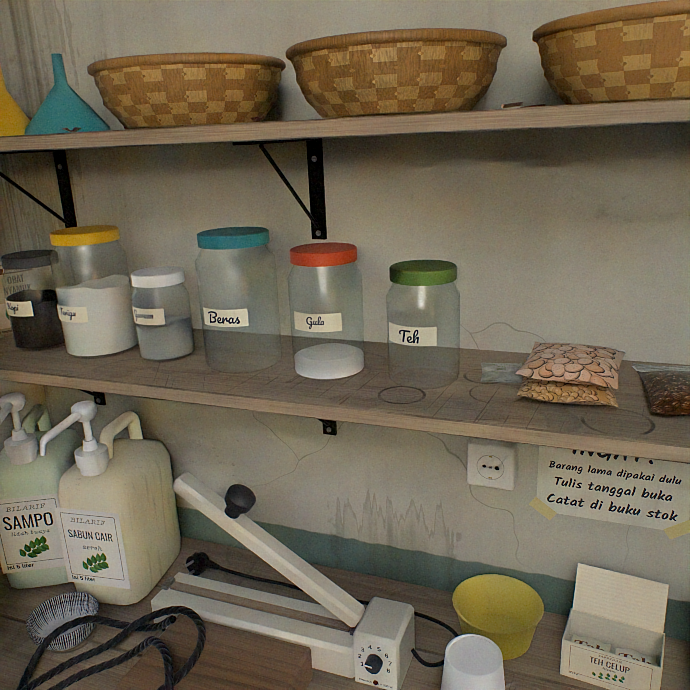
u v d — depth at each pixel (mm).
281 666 895
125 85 782
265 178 1035
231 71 783
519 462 1020
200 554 1179
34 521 1115
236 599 1017
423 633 1019
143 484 1093
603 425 722
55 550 1136
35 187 1206
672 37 572
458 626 1030
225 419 1203
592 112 612
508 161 897
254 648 929
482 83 725
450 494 1080
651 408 727
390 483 1116
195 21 1001
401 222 976
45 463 1114
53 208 1205
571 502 1007
